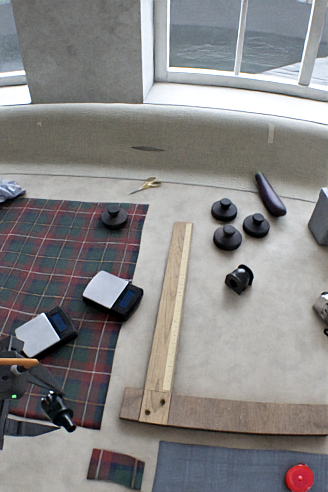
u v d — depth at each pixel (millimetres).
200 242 823
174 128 1009
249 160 1031
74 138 1066
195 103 1267
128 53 1129
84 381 573
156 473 463
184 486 448
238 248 810
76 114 1029
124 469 466
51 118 1038
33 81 1249
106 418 528
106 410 538
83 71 1203
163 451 489
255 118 984
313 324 659
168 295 699
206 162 1049
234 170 1036
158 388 553
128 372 590
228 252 801
